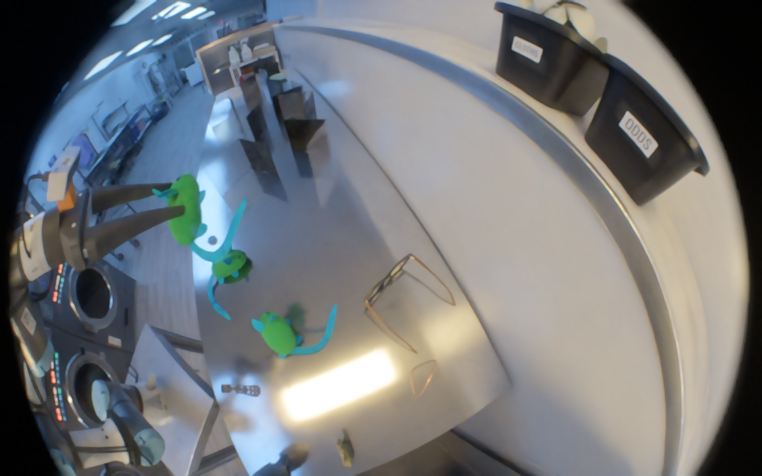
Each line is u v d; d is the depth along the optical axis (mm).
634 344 133
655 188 91
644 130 68
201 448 346
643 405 110
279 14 1766
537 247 253
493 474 464
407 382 406
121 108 1645
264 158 533
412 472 718
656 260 101
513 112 181
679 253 120
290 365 406
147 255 1546
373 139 575
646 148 78
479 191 315
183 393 367
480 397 395
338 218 535
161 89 3081
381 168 620
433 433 368
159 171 2070
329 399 387
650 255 100
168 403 348
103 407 150
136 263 1505
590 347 203
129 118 1813
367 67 394
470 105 237
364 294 467
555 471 291
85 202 78
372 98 460
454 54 242
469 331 446
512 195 258
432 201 457
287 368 403
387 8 487
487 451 668
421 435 367
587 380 213
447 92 257
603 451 167
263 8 2376
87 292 881
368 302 461
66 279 455
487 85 186
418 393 398
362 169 605
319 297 460
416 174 464
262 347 415
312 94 611
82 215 71
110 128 1511
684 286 97
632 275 124
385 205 556
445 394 398
